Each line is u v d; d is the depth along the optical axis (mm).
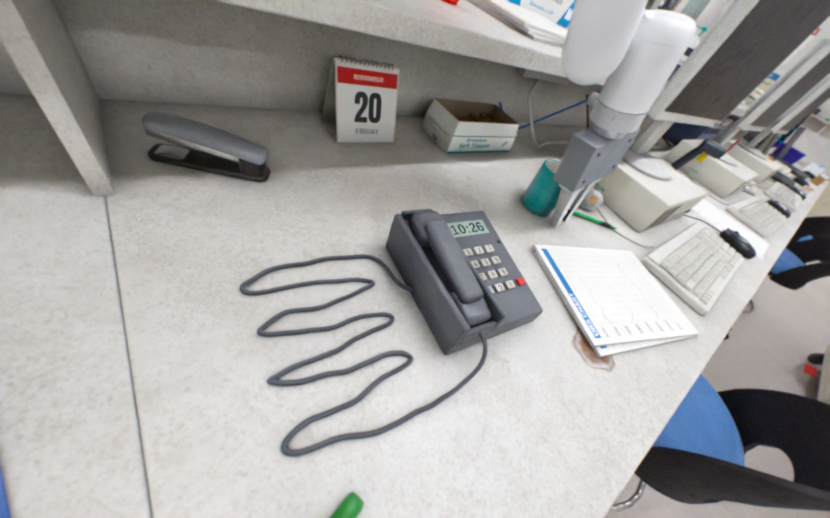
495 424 342
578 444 359
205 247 363
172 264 337
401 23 366
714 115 818
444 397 334
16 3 243
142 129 450
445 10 457
